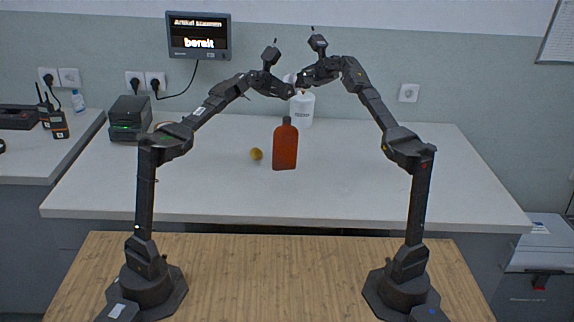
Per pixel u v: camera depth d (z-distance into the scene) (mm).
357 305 1121
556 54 1823
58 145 1636
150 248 1018
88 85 1892
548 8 1724
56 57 1822
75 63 1837
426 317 1035
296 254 1271
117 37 1778
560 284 1910
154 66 1846
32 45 1794
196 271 1194
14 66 1843
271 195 1430
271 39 1786
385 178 1554
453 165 1657
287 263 1238
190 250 1263
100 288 1127
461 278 1222
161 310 1067
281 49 1809
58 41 1785
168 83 1889
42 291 1808
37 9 1715
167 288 1093
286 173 1549
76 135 1709
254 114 1974
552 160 2121
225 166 1569
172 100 1934
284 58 1830
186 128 1008
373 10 1724
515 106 1960
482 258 1479
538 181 2191
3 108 1759
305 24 1753
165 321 1050
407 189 1501
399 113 1976
